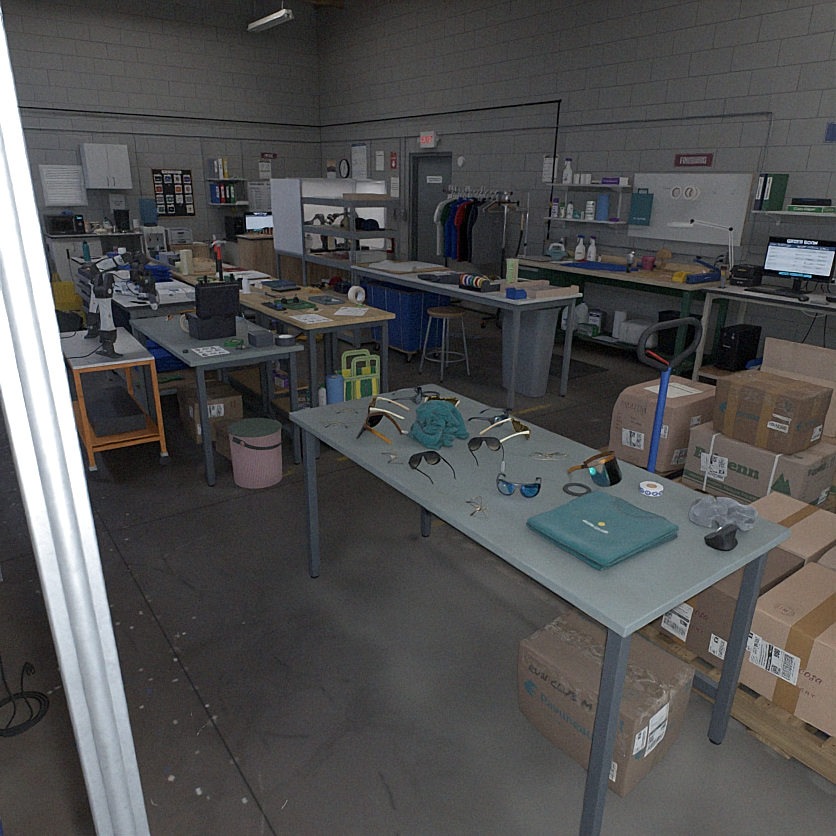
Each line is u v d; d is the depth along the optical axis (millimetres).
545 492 2061
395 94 9504
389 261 6640
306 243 8652
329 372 5021
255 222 10841
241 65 10324
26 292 415
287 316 4093
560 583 1596
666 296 6599
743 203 5778
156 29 9497
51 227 9058
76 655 525
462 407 2816
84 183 9516
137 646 2533
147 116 9754
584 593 1559
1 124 387
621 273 6195
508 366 5648
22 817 1854
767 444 3303
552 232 7635
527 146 7687
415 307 6225
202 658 2475
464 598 2856
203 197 10569
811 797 1955
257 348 3804
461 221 8046
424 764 2043
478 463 2263
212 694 2305
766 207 5385
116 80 9388
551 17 7061
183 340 3959
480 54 8004
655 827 1856
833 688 1966
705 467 3567
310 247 8713
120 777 561
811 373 3505
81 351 3959
